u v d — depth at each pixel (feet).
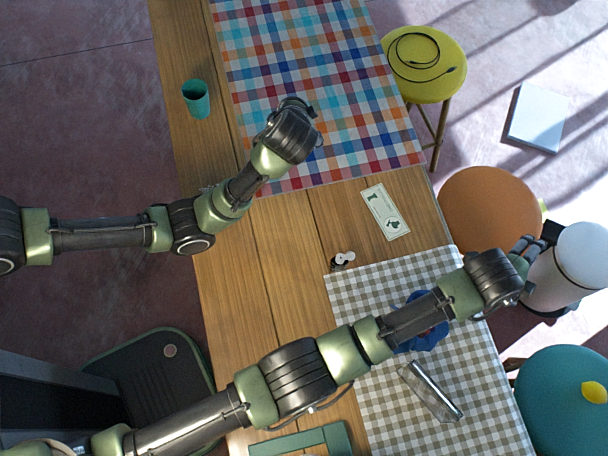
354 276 4.145
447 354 3.930
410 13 9.127
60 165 7.840
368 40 5.048
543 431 4.534
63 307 7.029
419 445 3.685
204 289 4.080
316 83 4.842
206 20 5.100
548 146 8.072
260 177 2.985
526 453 3.675
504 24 9.085
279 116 2.779
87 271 7.227
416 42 6.130
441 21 9.075
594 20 9.175
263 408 2.448
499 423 3.744
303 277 4.136
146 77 8.483
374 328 2.566
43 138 8.010
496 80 8.623
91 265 7.261
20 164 7.832
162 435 2.425
